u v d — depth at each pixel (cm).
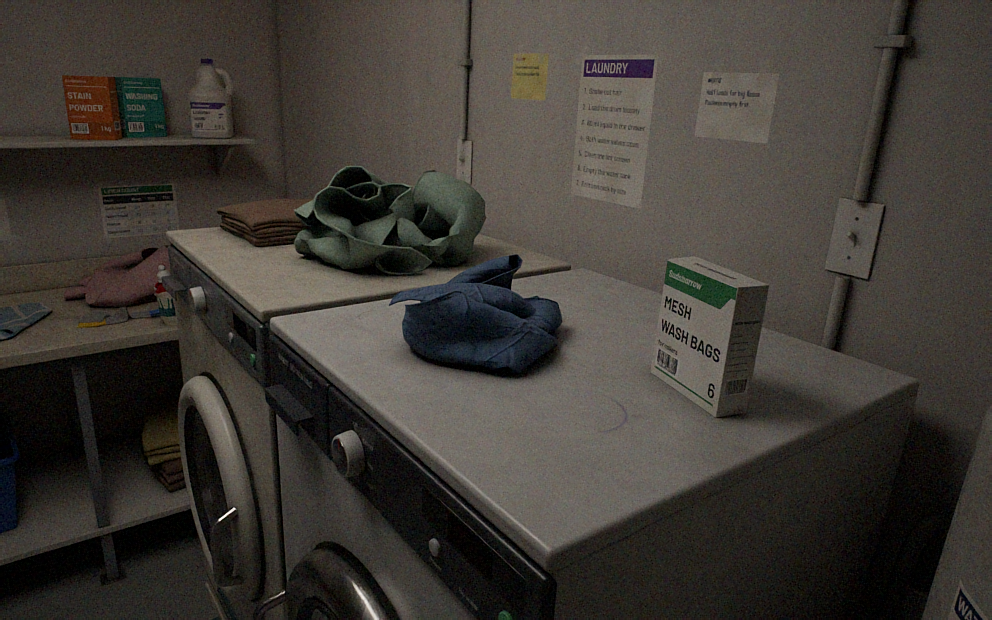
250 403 125.3
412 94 204.1
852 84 102.1
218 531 128.6
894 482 106.3
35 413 269.8
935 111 93.8
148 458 252.1
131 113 248.8
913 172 97.2
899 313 101.9
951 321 96.3
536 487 65.0
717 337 79.5
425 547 73.9
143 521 239.9
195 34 265.2
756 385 90.5
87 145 232.4
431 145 200.0
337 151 253.3
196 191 282.1
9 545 222.1
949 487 99.9
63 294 245.5
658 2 128.0
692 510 67.4
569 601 59.3
